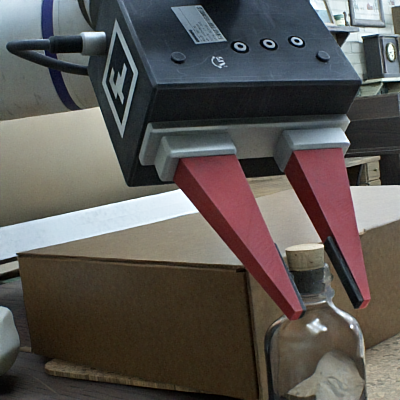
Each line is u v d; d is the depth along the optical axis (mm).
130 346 496
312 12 388
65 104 581
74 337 537
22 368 560
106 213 766
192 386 461
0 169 691
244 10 374
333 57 366
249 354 426
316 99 359
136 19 348
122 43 353
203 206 328
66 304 537
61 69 397
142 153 345
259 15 374
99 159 778
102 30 380
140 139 343
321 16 5322
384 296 508
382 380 437
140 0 359
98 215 758
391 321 514
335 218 334
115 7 360
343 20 5468
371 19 5953
